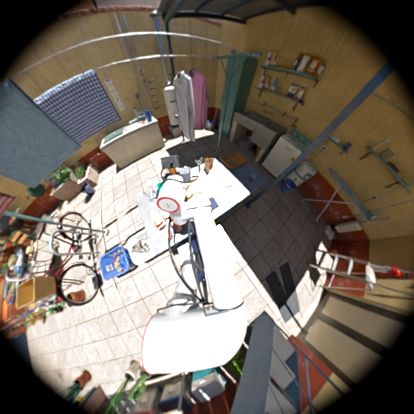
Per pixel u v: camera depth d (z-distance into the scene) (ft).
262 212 4.790
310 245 3.831
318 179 4.054
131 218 4.586
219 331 0.306
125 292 2.949
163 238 1.799
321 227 4.254
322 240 3.872
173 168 1.013
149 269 3.558
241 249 4.012
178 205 0.896
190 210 1.126
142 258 3.407
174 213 1.030
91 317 1.998
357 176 1.976
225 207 2.099
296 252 3.752
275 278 3.277
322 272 3.035
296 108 3.036
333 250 3.244
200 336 0.290
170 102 5.128
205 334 0.298
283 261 3.625
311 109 2.465
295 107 3.038
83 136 1.358
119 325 2.143
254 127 4.780
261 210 4.841
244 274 3.516
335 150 2.511
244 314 0.391
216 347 0.238
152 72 3.282
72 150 0.821
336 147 2.405
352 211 2.592
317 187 4.312
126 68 2.391
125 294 2.906
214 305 0.481
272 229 4.372
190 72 1.614
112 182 5.747
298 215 4.684
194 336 0.292
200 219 0.991
